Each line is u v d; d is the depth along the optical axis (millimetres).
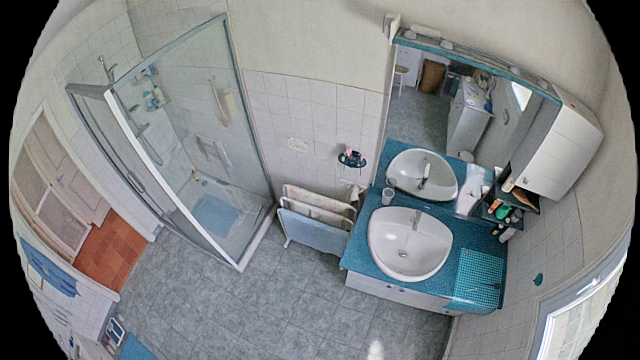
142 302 1874
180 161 2538
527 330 729
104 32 1116
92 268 2010
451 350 1457
